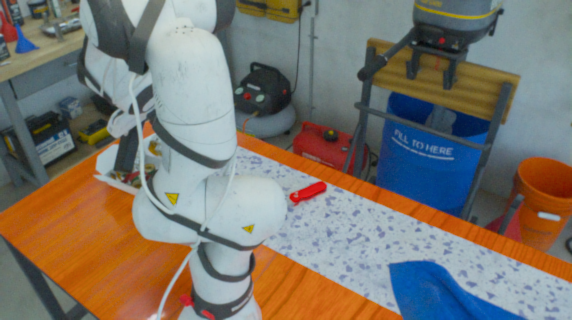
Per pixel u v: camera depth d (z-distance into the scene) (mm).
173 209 660
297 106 2861
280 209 702
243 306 838
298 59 2516
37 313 1780
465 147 1729
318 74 2621
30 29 2044
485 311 929
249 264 837
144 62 564
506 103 1451
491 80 1463
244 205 682
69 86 2584
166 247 1106
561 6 1682
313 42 2506
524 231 1926
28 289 1877
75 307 1555
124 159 1165
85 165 1381
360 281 1010
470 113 1572
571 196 1918
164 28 561
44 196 1266
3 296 1846
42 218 1193
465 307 920
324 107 2728
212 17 608
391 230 1134
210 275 757
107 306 968
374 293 983
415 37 1452
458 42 1402
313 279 1021
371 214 1182
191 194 656
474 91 1520
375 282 1006
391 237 1115
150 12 545
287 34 2602
